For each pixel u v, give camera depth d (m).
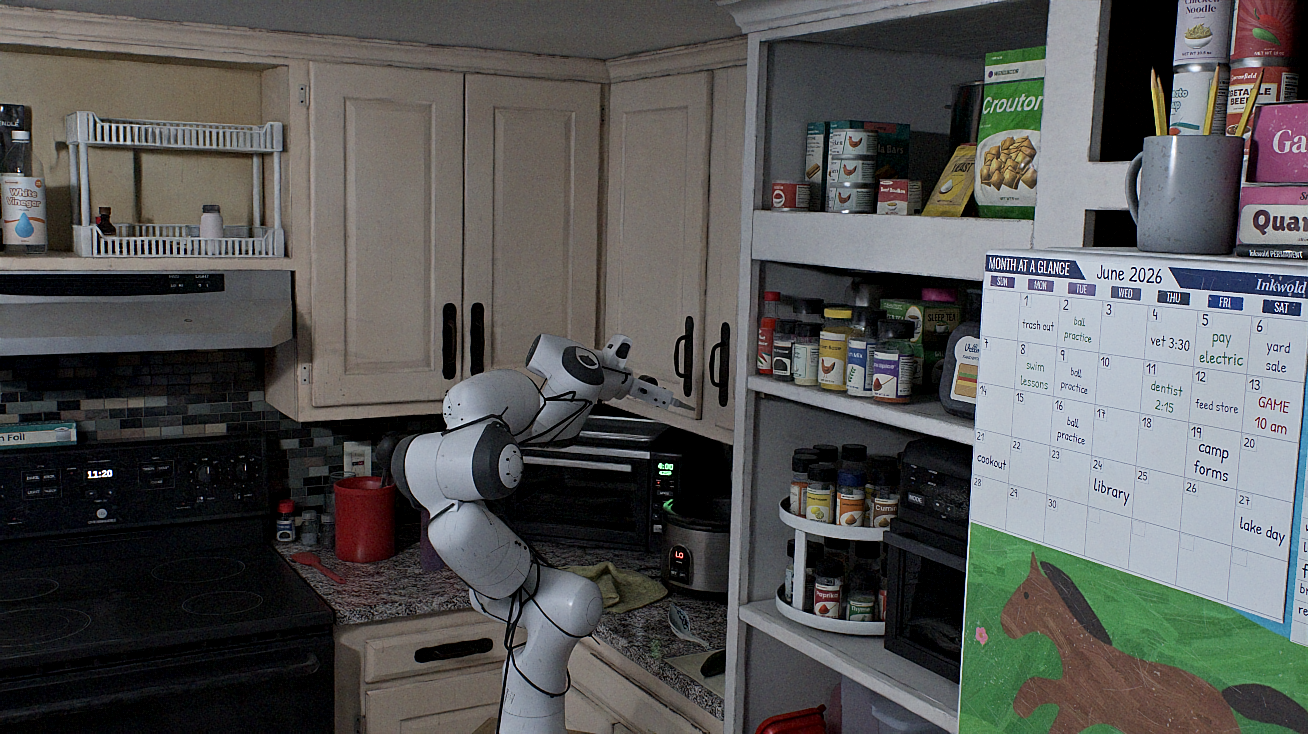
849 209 1.996
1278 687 1.046
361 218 2.961
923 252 1.791
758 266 2.173
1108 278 1.174
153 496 3.036
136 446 3.023
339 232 2.940
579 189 3.224
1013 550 1.294
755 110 2.135
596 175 3.243
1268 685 1.054
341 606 2.773
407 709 2.858
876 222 1.876
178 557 3.055
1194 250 1.222
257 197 3.100
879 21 1.854
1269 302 1.036
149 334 2.616
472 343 3.132
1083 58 1.534
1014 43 2.139
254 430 3.204
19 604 2.690
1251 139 1.231
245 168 3.136
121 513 3.000
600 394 2.436
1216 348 1.080
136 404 3.094
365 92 2.929
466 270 3.103
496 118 3.098
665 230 3.007
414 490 2.011
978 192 1.760
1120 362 1.166
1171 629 1.133
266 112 3.100
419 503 2.025
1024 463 1.273
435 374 3.098
